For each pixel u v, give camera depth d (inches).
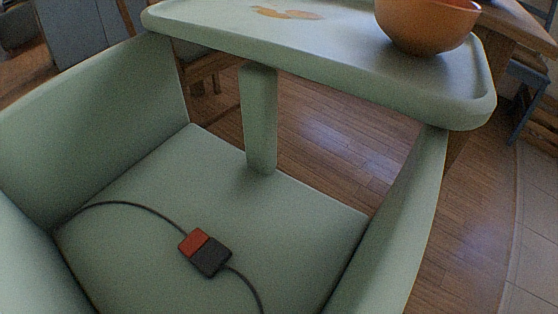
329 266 9.46
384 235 4.83
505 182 34.79
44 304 4.45
